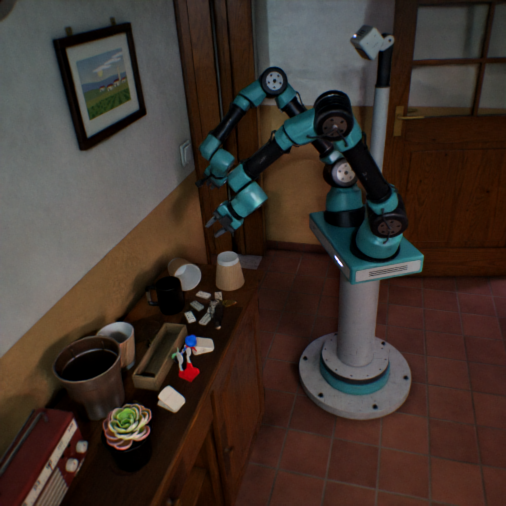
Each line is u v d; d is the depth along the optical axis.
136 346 1.399
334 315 2.733
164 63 1.673
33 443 0.945
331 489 1.829
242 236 3.284
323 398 2.158
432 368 2.343
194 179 2.020
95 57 1.273
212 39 2.620
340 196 1.938
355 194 1.944
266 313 2.780
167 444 1.102
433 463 1.898
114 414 1.044
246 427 1.760
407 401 2.177
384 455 1.944
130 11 1.432
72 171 1.239
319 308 2.795
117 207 1.461
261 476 1.893
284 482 1.866
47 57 1.110
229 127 1.859
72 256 1.271
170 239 1.843
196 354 1.351
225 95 2.810
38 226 1.136
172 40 1.716
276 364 2.420
